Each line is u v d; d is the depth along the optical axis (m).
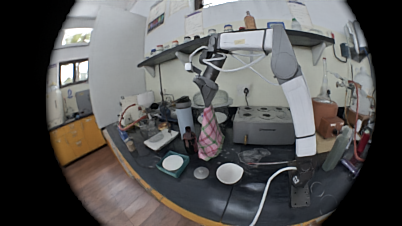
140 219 0.287
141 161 0.322
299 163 0.148
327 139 0.200
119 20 0.592
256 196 0.174
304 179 0.126
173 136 0.524
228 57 0.713
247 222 0.099
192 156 0.392
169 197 0.185
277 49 0.159
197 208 0.158
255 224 0.086
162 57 0.766
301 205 0.074
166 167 0.295
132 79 0.974
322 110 0.251
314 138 0.128
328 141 0.188
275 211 0.103
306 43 0.381
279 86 0.609
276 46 0.159
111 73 0.692
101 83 0.586
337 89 0.353
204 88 0.372
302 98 0.151
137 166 0.286
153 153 0.392
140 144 0.450
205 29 0.722
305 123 0.149
